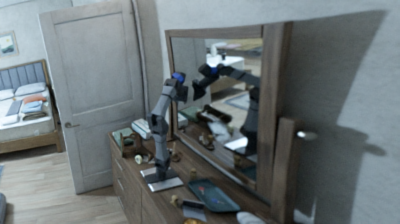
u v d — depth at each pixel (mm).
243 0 714
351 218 624
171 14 1182
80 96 1867
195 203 803
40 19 1681
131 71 1835
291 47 619
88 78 1830
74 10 1677
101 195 2044
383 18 493
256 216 756
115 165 1692
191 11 994
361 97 539
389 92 508
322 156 626
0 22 4624
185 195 908
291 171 648
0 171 2907
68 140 1967
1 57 4809
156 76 1587
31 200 2213
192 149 1229
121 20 1727
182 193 924
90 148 2008
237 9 742
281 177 670
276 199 705
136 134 1425
